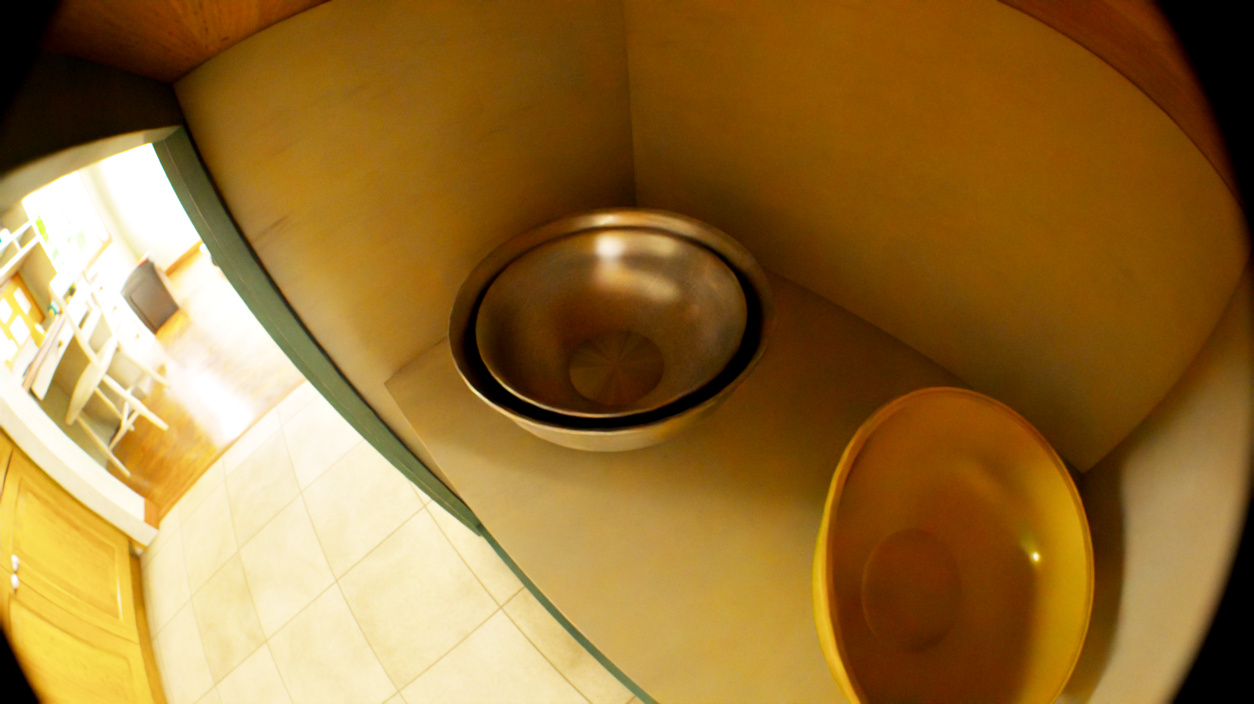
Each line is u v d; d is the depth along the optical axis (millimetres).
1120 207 108
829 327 405
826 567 165
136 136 65
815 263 420
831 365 371
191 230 2404
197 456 937
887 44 210
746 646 222
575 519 299
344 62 214
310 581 692
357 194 290
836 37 239
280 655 557
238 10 86
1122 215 109
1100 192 122
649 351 395
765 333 270
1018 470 197
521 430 358
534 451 342
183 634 514
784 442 324
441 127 314
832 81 273
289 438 972
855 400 341
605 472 324
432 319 425
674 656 224
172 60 79
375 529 787
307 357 305
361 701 521
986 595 183
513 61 321
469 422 368
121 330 1048
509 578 712
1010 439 201
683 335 385
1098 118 90
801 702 187
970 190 234
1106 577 111
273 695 483
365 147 272
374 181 296
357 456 921
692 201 502
